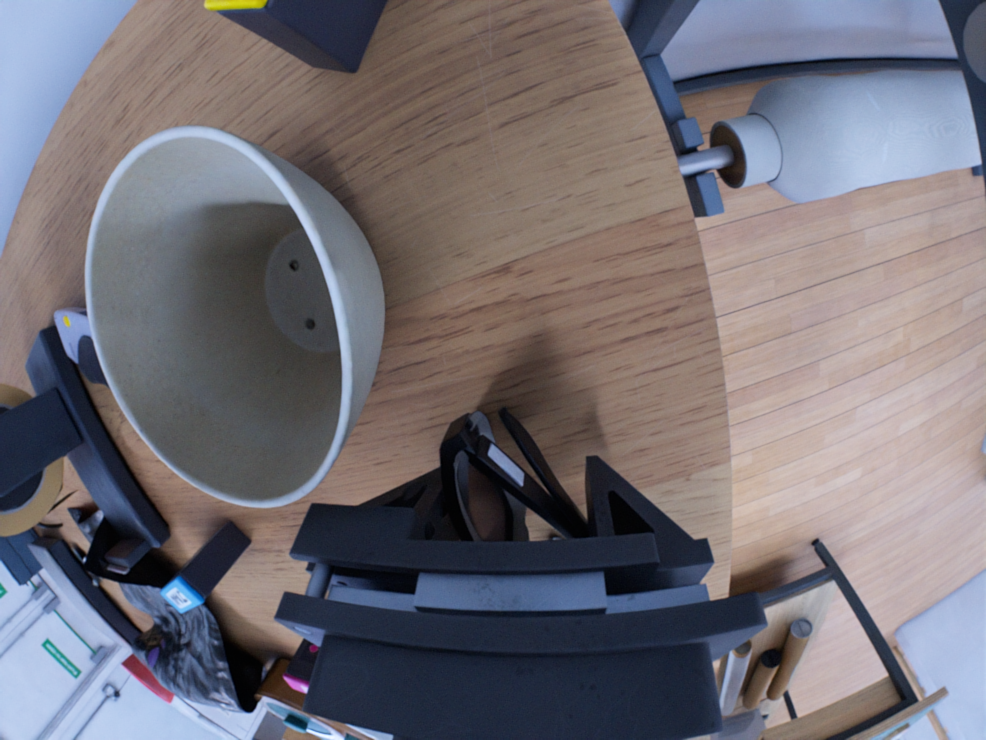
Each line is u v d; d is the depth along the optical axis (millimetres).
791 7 293
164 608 330
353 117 112
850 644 1455
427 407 149
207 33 101
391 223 125
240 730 1798
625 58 92
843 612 1328
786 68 550
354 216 126
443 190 118
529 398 141
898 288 771
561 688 51
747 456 1079
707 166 404
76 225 147
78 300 167
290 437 112
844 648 1475
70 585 362
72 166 132
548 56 96
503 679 54
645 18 309
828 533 1144
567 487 154
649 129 100
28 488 136
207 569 173
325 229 63
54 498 156
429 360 142
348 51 93
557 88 100
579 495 154
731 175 417
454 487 104
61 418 172
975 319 692
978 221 568
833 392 944
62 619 1332
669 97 399
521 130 107
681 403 132
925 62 379
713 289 918
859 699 535
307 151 119
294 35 73
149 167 65
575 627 57
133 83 111
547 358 134
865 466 1009
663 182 106
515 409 144
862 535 1123
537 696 51
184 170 74
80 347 150
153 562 254
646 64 387
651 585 90
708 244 878
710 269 901
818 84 284
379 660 60
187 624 302
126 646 410
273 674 266
